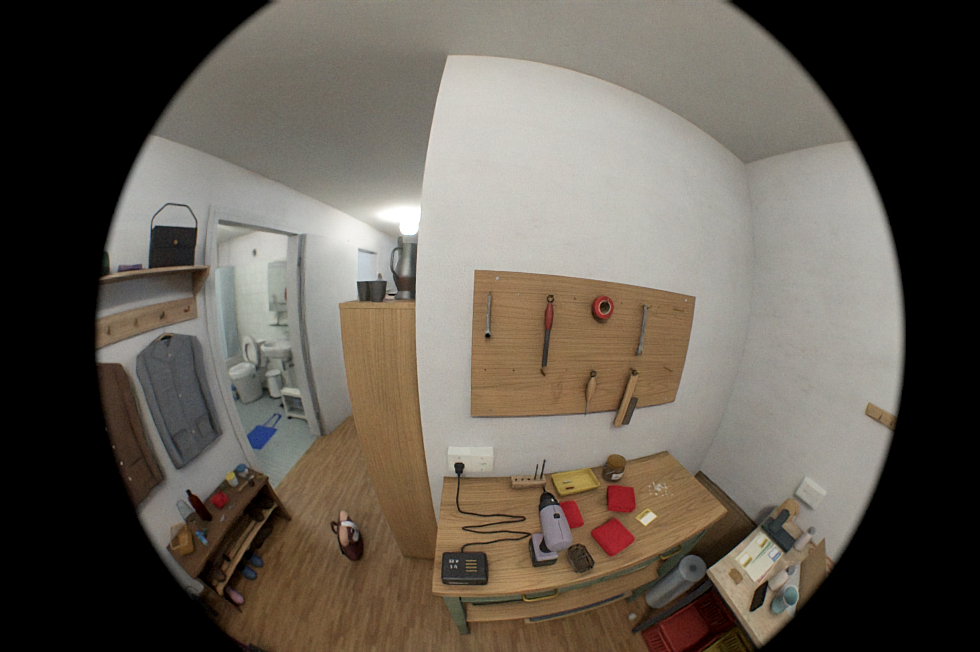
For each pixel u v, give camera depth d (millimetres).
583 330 668
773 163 419
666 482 674
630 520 542
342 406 2306
